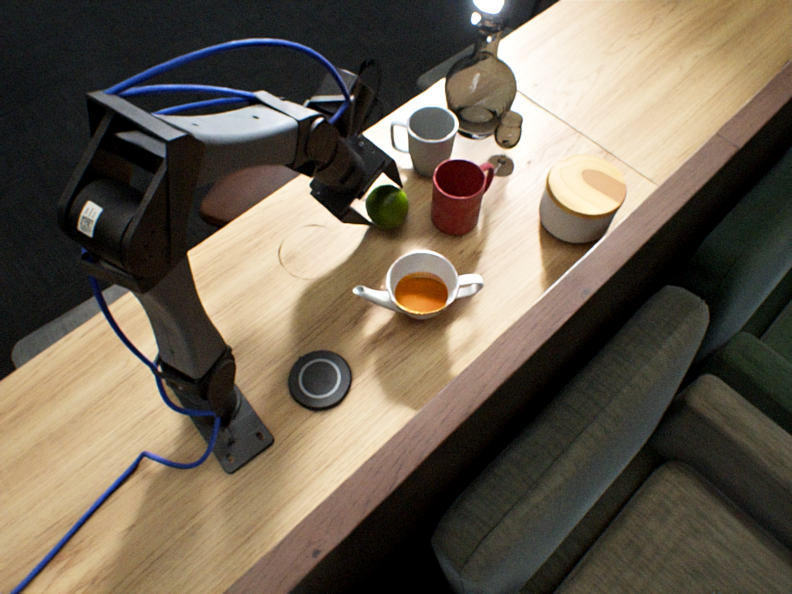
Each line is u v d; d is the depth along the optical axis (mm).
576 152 1025
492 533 928
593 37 1179
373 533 720
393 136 969
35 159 2389
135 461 747
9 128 2476
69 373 817
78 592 681
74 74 2642
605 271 729
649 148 1031
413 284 852
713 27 1200
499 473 984
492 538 924
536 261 913
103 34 2781
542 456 990
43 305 2054
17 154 2403
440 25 2819
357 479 603
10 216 2246
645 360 1075
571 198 857
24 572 691
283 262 909
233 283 890
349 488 599
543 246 927
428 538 1687
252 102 627
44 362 825
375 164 804
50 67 2666
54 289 2086
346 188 797
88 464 755
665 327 1109
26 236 2200
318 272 901
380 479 603
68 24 2819
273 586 554
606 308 974
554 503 983
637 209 777
